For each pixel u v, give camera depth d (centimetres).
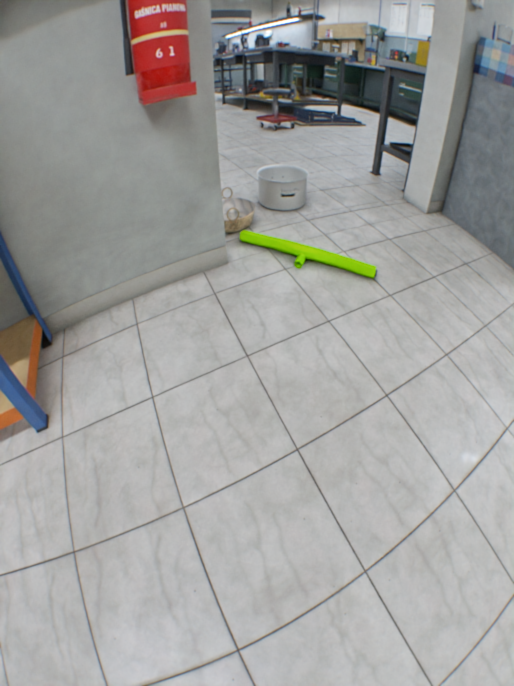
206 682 38.5
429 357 87.3
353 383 81.5
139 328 94.5
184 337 91.9
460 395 78.3
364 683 37.9
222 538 56.9
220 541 56.5
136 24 42.9
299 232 132.9
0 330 79.5
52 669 33.9
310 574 52.4
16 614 39.0
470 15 75.7
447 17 83.7
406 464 66.5
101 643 40.3
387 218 147.4
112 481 63.0
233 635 44.8
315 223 139.1
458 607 44.6
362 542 56.0
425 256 124.9
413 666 38.6
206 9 54.3
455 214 150.4
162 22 43.6
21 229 66.9
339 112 373.6
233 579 51.7
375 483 64.0
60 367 84.0
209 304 101.4
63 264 81.9
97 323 96.4
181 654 41.6
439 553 52.7
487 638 38.7
